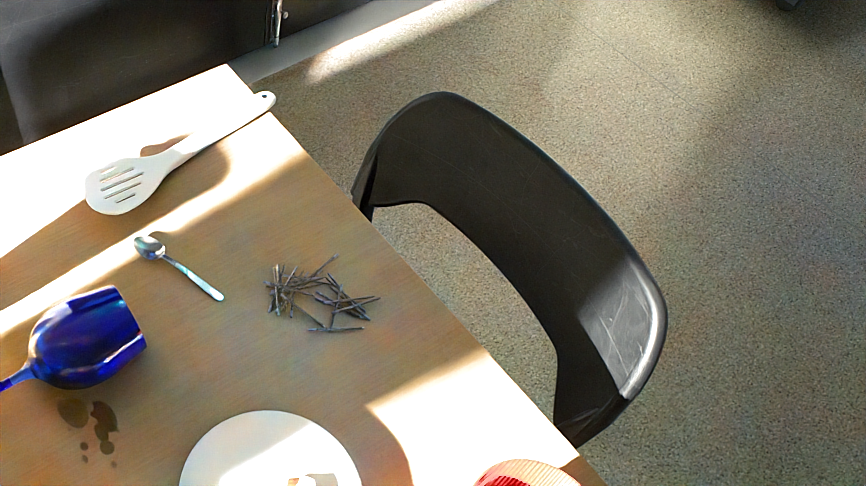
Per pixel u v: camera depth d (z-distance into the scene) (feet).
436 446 2.379
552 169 2.723
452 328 2.601
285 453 2.352
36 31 5.505
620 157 6.214
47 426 2.434
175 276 2.732
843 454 4.861
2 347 2.589
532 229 2.896
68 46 5.763
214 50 6.639
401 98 6.610
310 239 2.810
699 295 5.505
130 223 2.862
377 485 2.316
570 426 2.829
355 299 2.637
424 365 2.529
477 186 3.053
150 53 6.265
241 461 2.341
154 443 2.398
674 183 6.061
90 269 2.754
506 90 6.643
